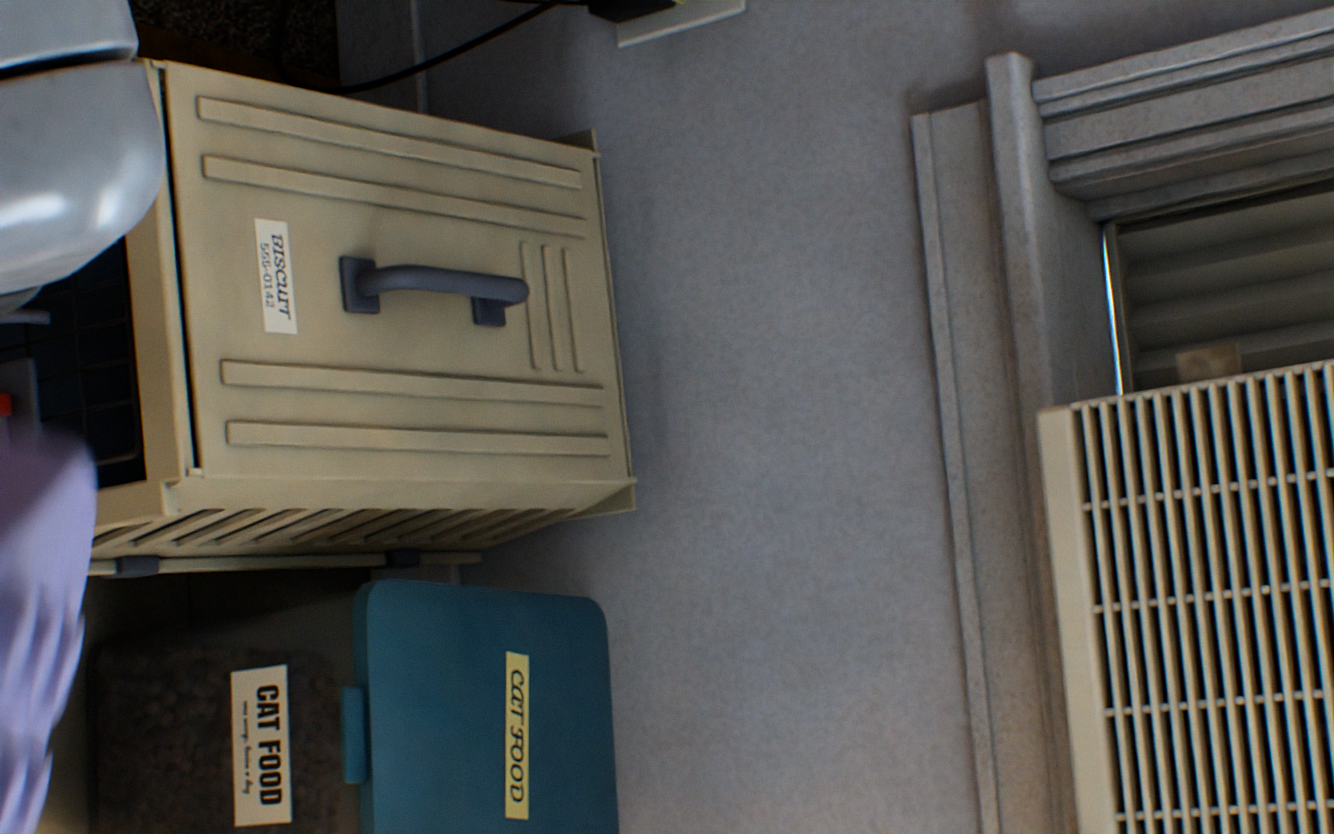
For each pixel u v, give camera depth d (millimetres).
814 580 1701
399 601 1523
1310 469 1392
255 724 1554
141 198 589
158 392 1385
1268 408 1391
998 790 1592
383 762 1491
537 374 1663
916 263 1676
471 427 1593
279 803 1534
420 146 1589
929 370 1663
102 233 587
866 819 1662
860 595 1679
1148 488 1428
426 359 1565
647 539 1785
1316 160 1569
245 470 1410
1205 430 1417
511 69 1895
